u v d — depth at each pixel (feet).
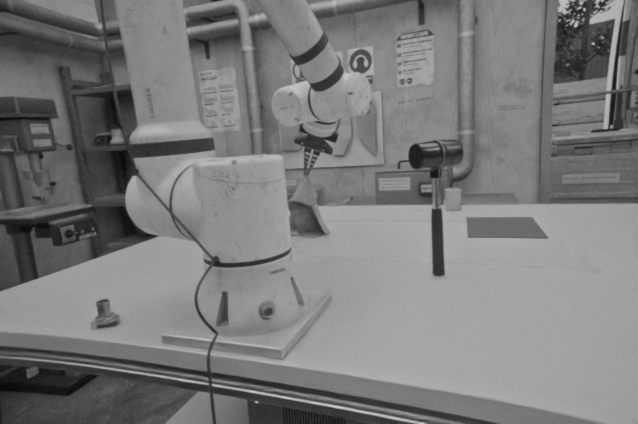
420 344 2.167
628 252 3.381
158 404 6.952
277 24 2.872
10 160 7.733
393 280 3.082
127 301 3.093
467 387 1.802
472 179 8.131
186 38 2.690
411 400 1.855
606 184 9.465
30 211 7.594
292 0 2.775
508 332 2.236
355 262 3.562
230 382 2.298
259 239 2.276
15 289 3.612
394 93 8.354
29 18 8.727
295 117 3.501
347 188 9.038
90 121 10.335
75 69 10.018
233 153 9.875
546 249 3.568
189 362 2.292
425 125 8.254
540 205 5.324
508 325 2.310
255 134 9.051
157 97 2.577
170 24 2.562
